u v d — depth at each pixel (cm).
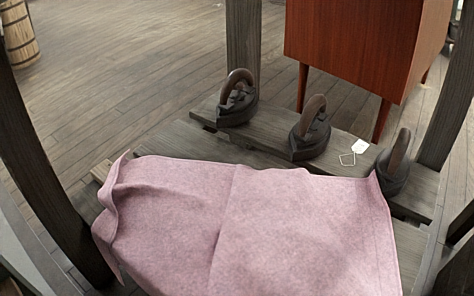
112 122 115.7
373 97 125.2
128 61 159.8
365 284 39.9
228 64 84.7
